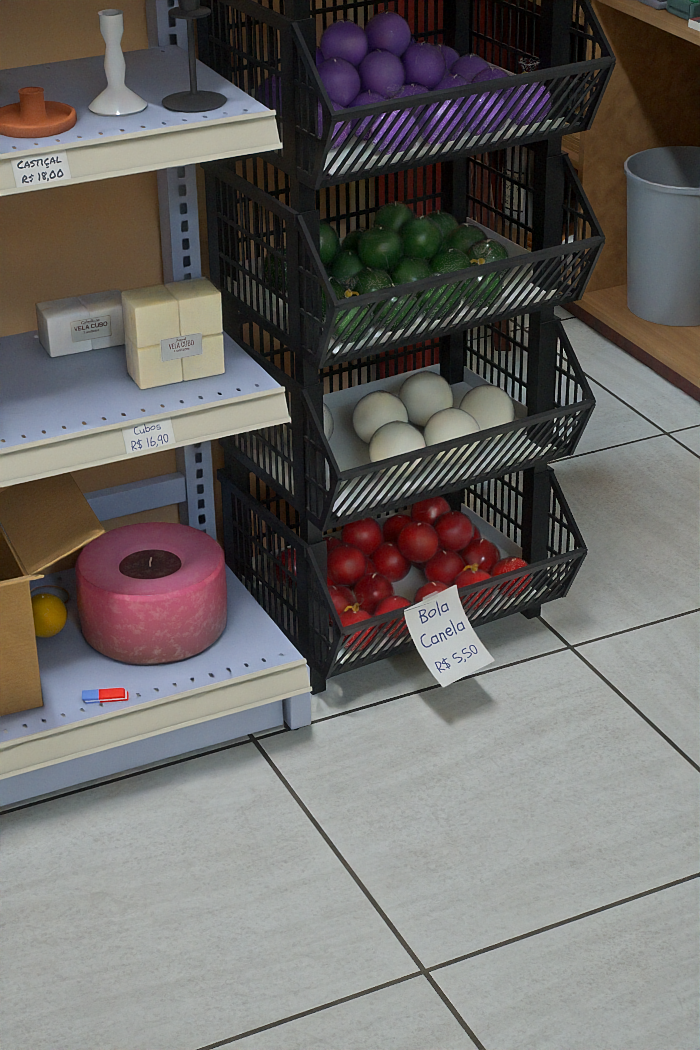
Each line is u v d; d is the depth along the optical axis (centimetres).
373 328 247.7
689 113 364.5
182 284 238.0
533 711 265.6
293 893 233.7
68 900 233.1
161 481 274.0
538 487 274.2
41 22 240.7
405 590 280.9
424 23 260.2
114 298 248.6
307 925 228.7
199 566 251.9
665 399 348.2
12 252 253.0
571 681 271.7
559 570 279.0
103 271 260.0
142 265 262.2
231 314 261.4
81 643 256.3
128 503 273.0
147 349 235.4
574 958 223.3
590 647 279.0
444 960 223.3
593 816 245.7
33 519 243.9
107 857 239.9
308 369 244.6
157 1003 217.8
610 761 255.6
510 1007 216.6
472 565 274.2
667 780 251.9
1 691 240.5
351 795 250.0
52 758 239.5
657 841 241.2
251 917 230.1
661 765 254.7
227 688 248.0
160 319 234.3
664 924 228.1
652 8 331.9
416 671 274.3
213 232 255.3
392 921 229.2
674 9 327.2
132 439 230.1
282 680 250.9
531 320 263.2
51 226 253.8
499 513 289.3
